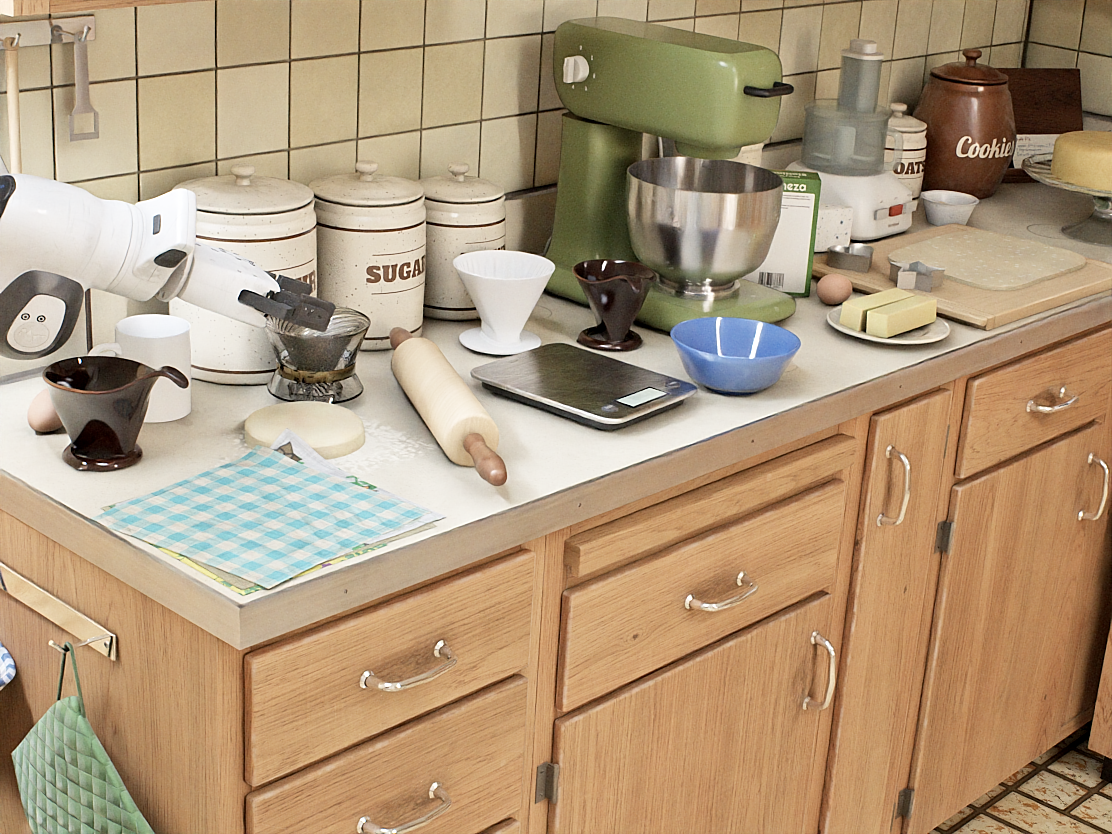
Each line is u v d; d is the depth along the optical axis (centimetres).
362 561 169.8
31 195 169.8
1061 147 294.2
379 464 191.9
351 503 181.1
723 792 231.4
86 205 173.0
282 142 228.5
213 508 177.8
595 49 240.8
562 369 215.9
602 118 243.2
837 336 242.1
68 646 175.1
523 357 219.1
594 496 191.6
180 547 169.5
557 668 201.3
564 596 197.6
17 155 198.0
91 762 176.5
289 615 164.2
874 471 236.2
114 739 180.0
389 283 222.2
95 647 177.4
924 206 301.7
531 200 263.1
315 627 172.0
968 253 276.1
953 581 261.4
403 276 223.1
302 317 187.7
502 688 193.0
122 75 208.8
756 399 217.5
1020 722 292.9
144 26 209.0
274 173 229.0
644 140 279.1
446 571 177.9
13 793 197.9
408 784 185.8
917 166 307.6
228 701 166.4
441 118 247.1
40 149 203.8
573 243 252.1
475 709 190.3
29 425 193.0
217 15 216.0
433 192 233.8
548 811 207.7
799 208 253.7
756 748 234.3
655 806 220.8
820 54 306.0
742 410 213.7
